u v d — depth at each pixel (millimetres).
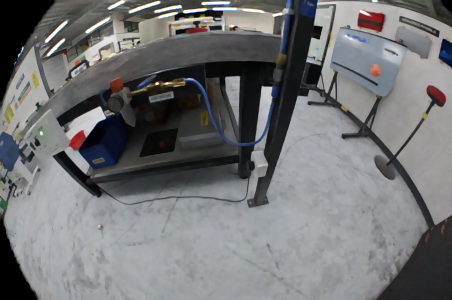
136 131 984
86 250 440
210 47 303
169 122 1070
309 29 203
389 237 675
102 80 238
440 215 468
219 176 1032
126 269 487
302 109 1860
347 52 1195
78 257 362
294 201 928
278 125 417
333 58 1475
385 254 588
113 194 814
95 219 633
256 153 573
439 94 326
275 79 316
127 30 5053
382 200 919
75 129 1456
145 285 459
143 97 338
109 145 667
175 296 463
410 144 964
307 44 234
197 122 887
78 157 1006
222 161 847
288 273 610
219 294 515
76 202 653
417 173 885
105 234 590
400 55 558
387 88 890
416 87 676
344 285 511
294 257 675
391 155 1279
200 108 1018
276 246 723
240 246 716
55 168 796
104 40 2666
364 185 1033
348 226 790
